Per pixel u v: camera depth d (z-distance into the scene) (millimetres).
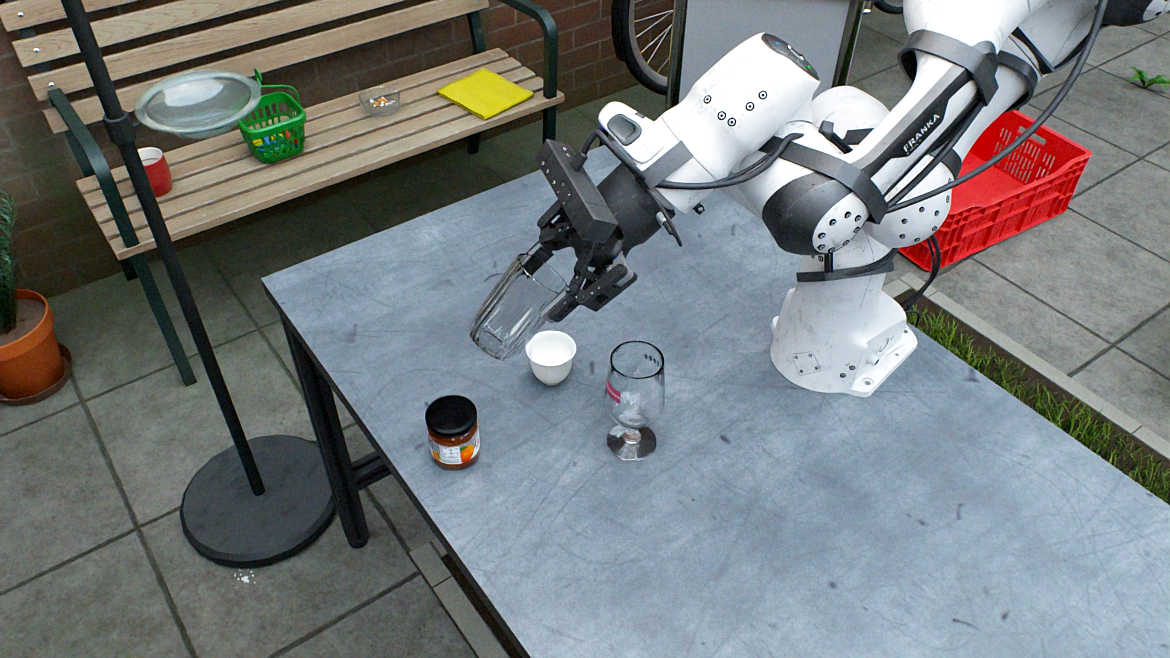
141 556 1939
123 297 2537
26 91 2206
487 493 1169
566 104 3254
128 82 2333
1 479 2085
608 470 1196
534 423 1254
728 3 2006
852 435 1240
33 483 2077
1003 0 839
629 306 1428
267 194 2171
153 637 1806
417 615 1841
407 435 1238
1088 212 2831
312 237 2734
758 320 1405
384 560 1933
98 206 2150
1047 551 1108
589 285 936
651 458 1211
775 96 837
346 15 2441
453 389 1300
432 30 2765
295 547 1920
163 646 1792
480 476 1189
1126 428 2192
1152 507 1155
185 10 2219
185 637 1806
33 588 1884
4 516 2012
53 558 1935
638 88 3384
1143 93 3363
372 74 2731
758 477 1188
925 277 2605
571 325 1396
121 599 1866
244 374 2325
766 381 1312
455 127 2389
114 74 2184
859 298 1197
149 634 1811
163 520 2005
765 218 900
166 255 1539
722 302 1435
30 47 2069
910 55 904
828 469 1198
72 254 2504
